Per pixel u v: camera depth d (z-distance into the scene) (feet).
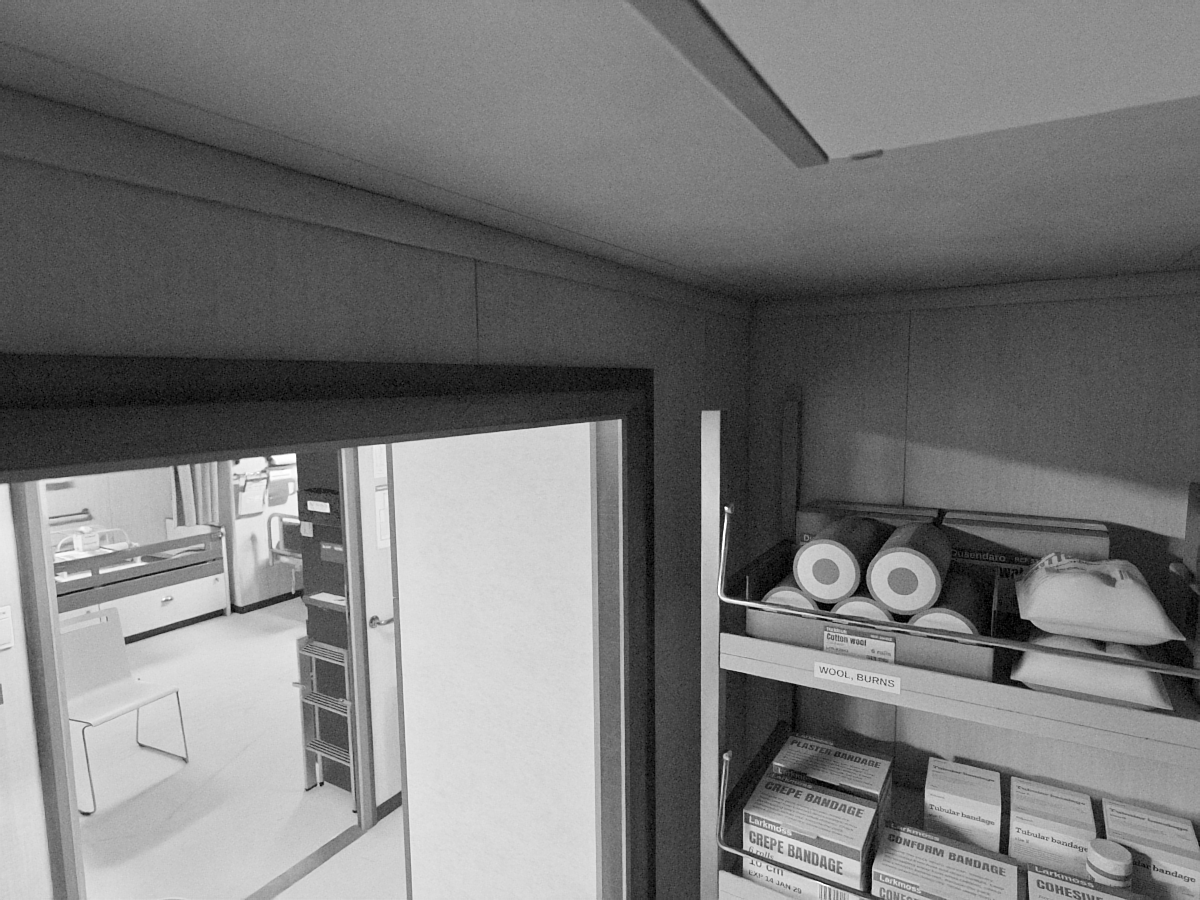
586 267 2.788
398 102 1.269
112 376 1.316
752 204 2.036
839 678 3.055
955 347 3.990
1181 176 1.812
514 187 1.828
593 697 3.512
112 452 1.349
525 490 3.830
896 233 2.470
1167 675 3.030
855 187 1.870
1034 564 3.268
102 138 1.307
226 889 9.212
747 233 2.436
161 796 11.326
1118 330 3.597
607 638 3.363
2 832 6.584
